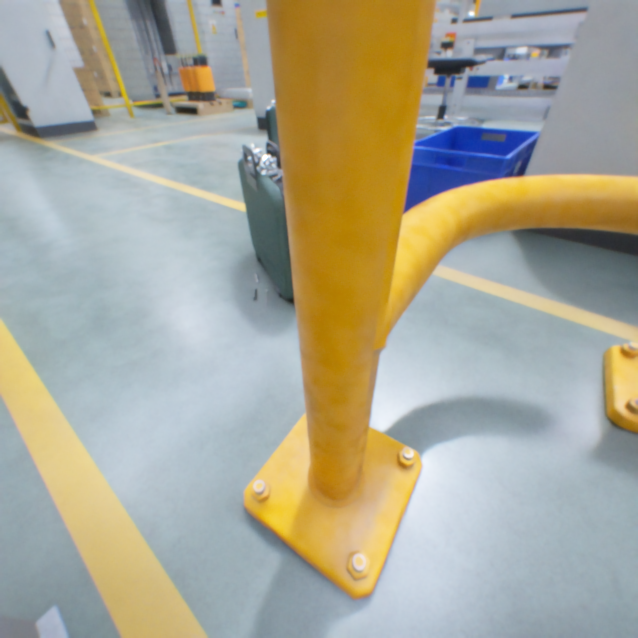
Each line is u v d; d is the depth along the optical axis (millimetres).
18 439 600
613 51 879
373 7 117
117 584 427
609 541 450
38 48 3037
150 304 931
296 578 427
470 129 1556
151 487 525
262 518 458
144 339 812
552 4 1911
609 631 380
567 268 1027
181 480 532
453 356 737
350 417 312
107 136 3285
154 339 811
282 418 620
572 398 639
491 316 847
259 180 771
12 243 1289
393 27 123
